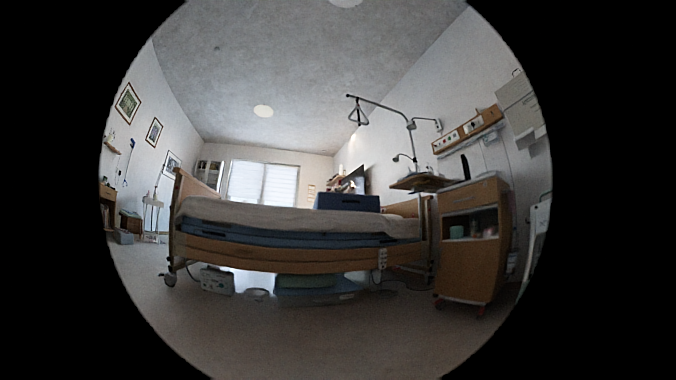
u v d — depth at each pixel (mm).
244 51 1555
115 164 750
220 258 803
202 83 1925
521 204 507
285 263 915
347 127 3432
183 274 909
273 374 252
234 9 875
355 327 660
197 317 456
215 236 868
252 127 3430
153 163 1790
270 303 908
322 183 4656
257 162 4178
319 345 496
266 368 280
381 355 382
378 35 1363
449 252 708
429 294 931
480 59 692
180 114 2399
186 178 940
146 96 1145
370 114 2918
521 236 450
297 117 3136
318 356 410
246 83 2154
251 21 1124
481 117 838
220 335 400
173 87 1750
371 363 338
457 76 1048
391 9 960
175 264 718
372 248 1095
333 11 1104
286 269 907
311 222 991
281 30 1336
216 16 871
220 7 761
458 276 593
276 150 4517
